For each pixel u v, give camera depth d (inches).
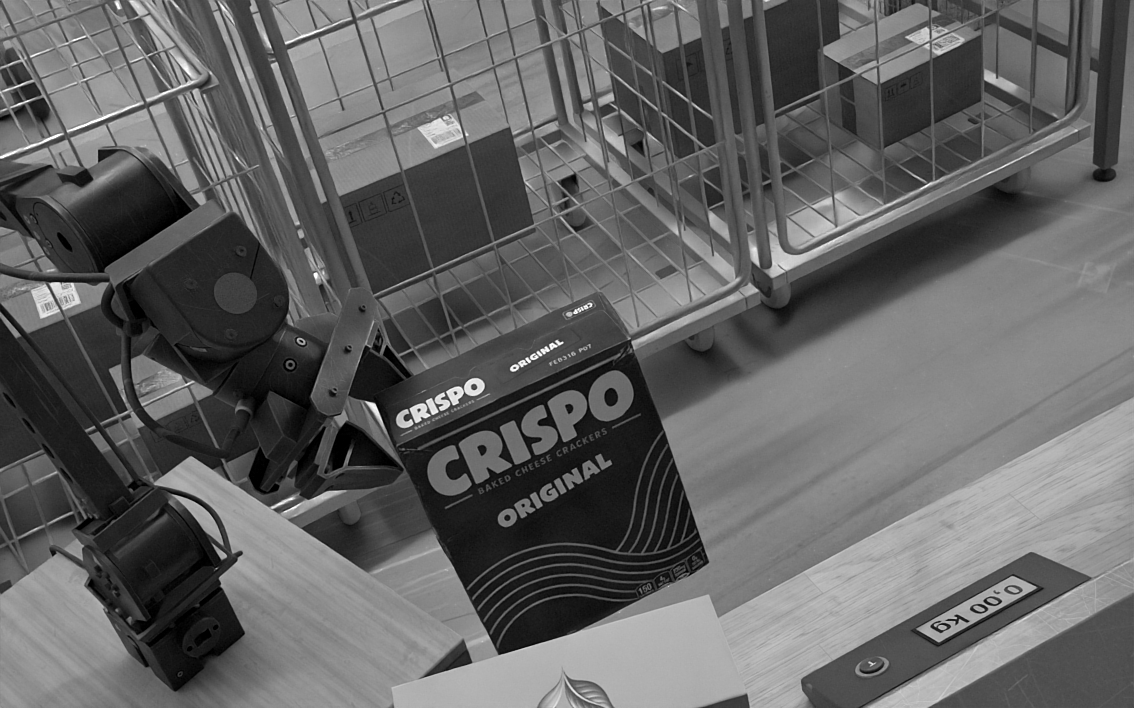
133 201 33.82
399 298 126.20
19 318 102.66
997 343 107.62
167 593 53.75
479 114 112.46
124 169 34.01
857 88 114.79
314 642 56.09
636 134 126.75
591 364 35.36
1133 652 17.96
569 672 31.33
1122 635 18.16
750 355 111.77
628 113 127.01
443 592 99.28
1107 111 115.53
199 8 77.04
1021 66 134.97
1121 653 17.98
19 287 105.68
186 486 64.42
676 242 113.38
